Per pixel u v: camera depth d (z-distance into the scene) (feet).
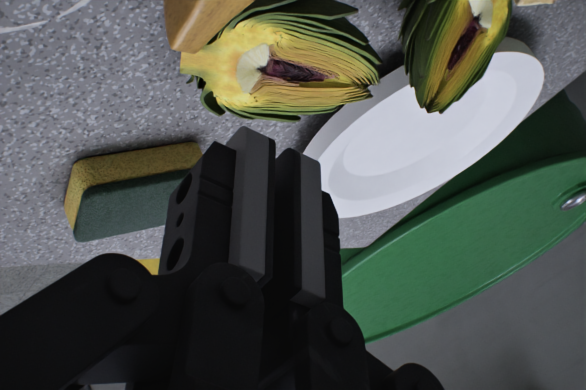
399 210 2.760
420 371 0.444
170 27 1.014
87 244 1.950
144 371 0.397
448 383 5.864
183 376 0.350
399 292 4.075
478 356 5.700
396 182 2.302
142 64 1.438
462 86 1.637
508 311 5.549
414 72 1.546
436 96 1.575
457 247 3.806
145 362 0.387
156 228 2.042
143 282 0.369
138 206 1.688
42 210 1.721
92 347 0.332
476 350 5.713
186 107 1.622
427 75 1.506
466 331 5.772
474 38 1.578
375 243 3.202
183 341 0.370
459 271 4.260
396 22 1.695
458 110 2.112
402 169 2.290
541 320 5.380
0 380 0.301
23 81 1.337
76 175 1.601
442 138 2.232
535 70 1.983
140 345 0.368
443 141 2.254
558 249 5.311
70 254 1.957
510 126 2.245
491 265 4.480
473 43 1.585
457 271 4.240
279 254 0.464
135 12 1.312
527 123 3.359
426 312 4.816
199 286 0.387
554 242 4.588
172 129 1.670
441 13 1.433
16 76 1.319
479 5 1.524
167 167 1.672
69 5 1.233
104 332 0.340
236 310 0.392
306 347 0.407
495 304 5.619
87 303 0.344
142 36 1.372
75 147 1.571
